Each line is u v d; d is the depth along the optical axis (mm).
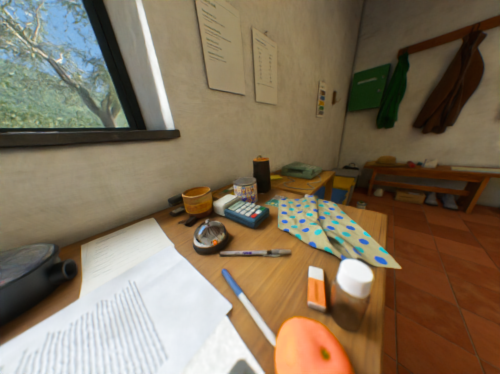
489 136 1501
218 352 161
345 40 1580
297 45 947
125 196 449
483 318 741
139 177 465
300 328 141
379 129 2032
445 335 691
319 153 1706
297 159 1291
